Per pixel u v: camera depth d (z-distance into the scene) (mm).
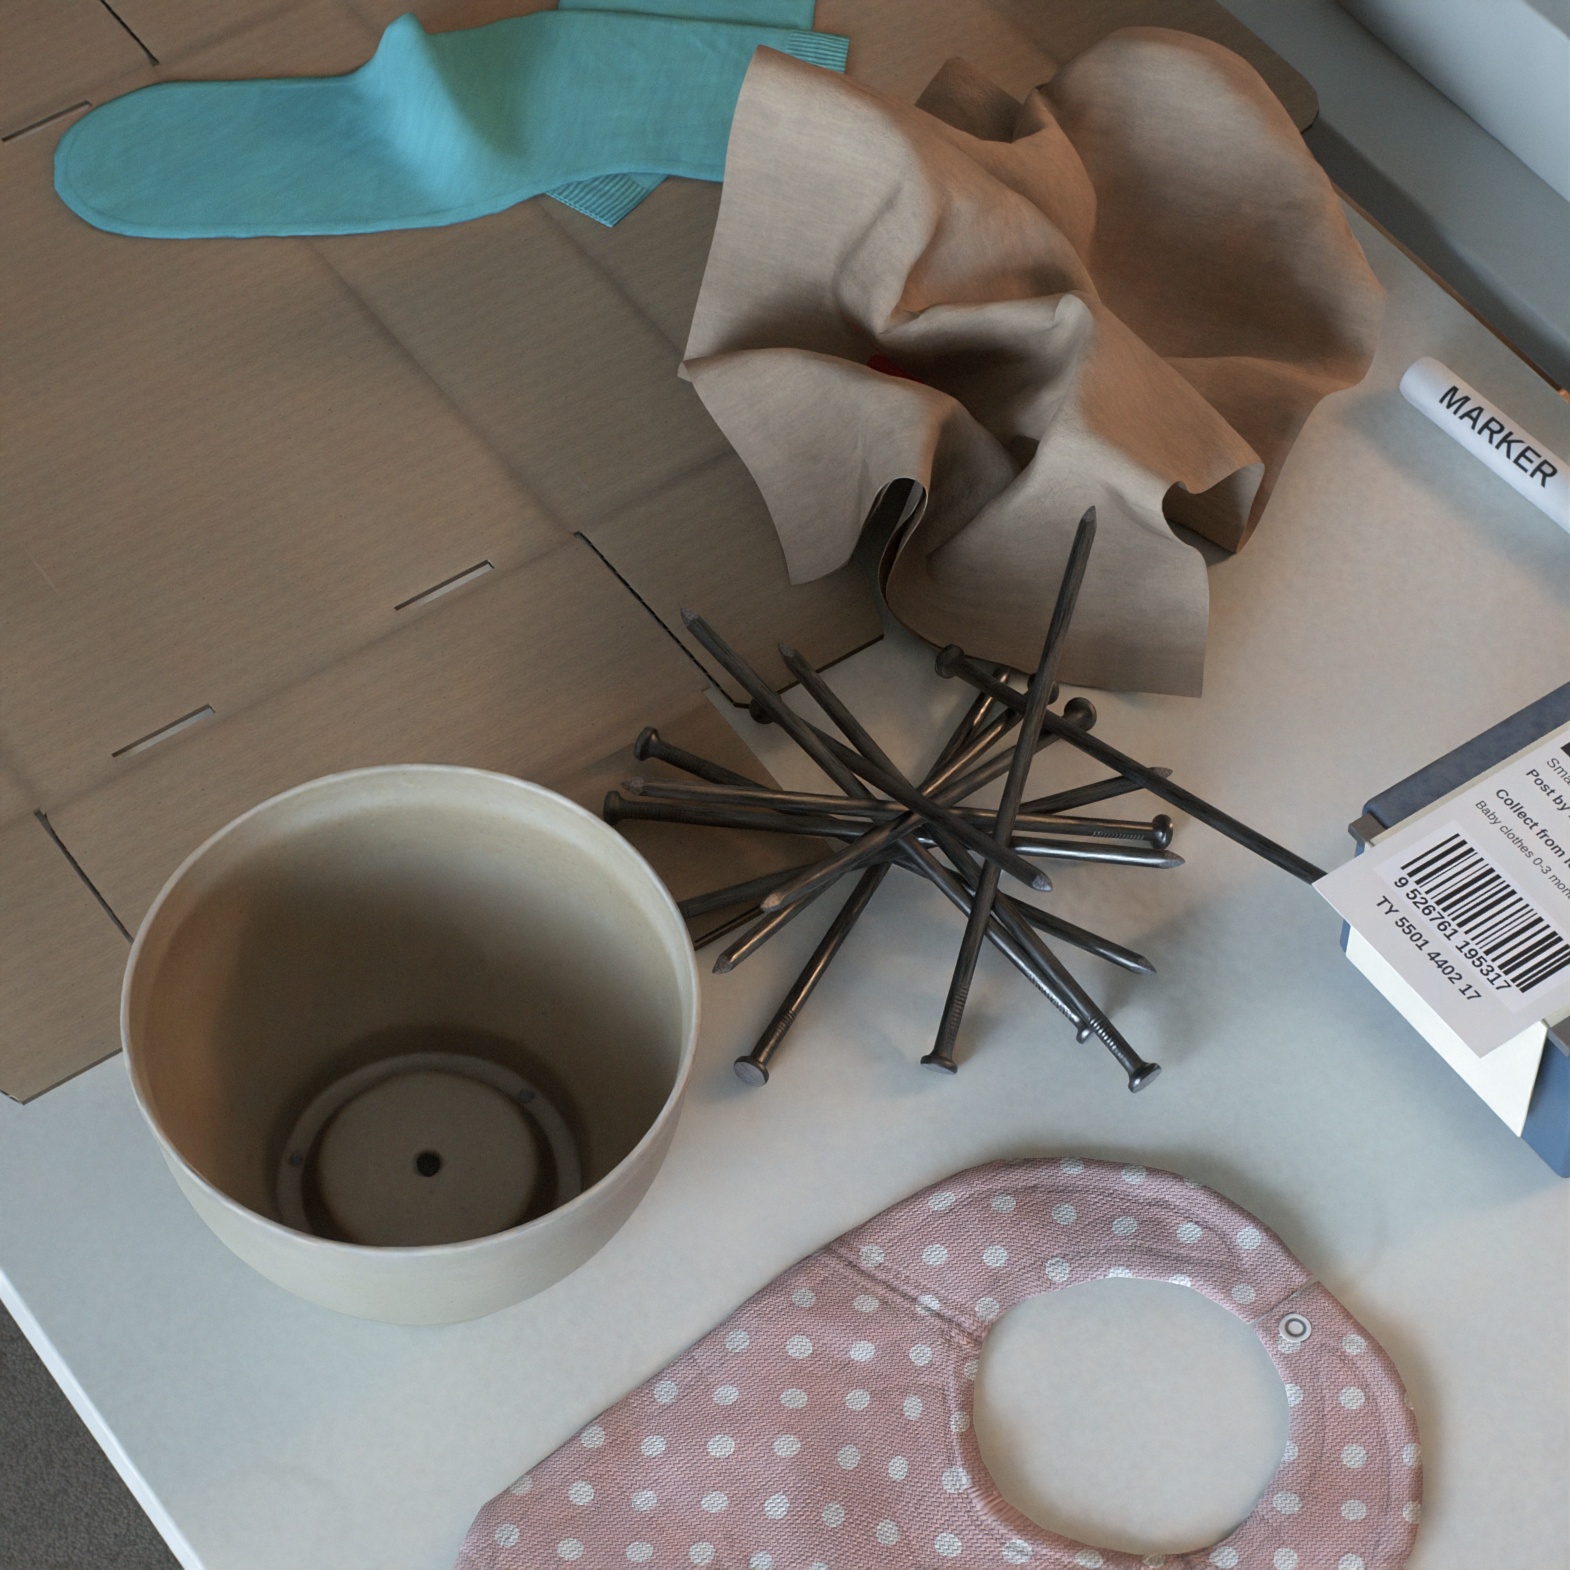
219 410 1408
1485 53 1476
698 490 1386
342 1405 1176
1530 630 1355
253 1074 1207
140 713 1326
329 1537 1150
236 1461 1165
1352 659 1346
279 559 1366
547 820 1178
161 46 1522
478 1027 1231
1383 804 1216
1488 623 1356
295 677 1336
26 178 1479
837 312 1411
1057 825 1277
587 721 1325
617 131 1486
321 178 1474
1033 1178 1221
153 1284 1200
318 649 1343
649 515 1379
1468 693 1338
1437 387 1399
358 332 1430
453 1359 1186
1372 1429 1170
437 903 1214
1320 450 1403
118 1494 1988
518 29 1523
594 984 1207
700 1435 1165
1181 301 1431
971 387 1394
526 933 1214
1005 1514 1152
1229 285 1423
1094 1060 1250
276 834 1174
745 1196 1220
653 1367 1185
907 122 1366
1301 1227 1214
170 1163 1122
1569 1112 1197
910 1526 1151
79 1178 1222
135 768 1313
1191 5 1537
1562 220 1473
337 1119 1214
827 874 1206
